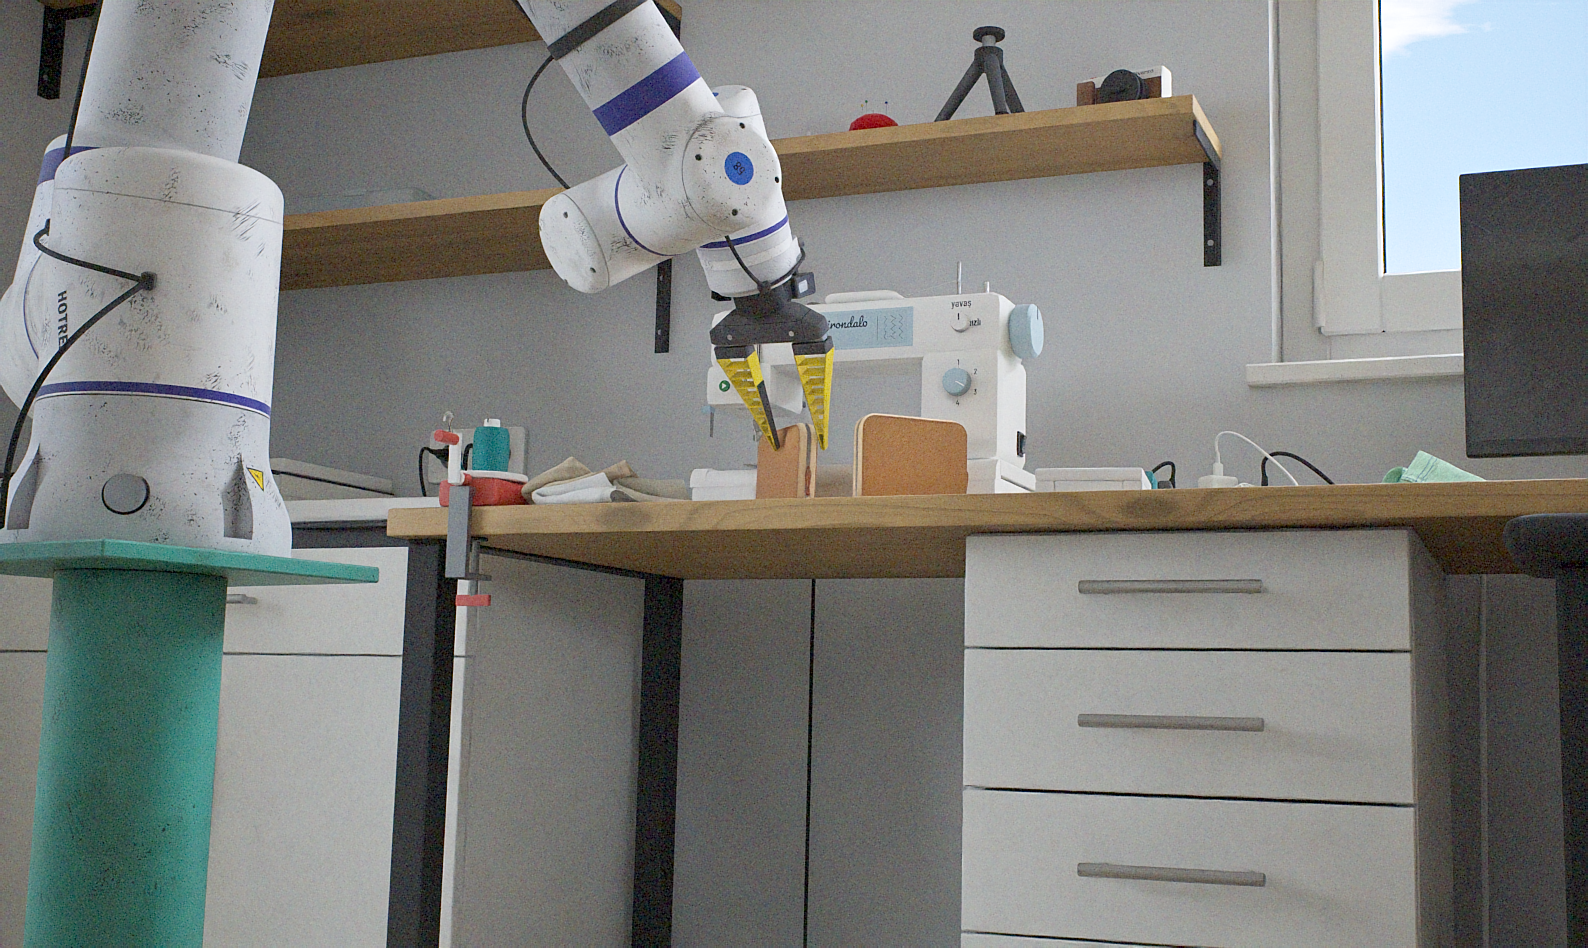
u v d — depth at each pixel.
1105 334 2.271
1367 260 2.221
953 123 2.172
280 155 2.819
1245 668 1.541
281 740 2.089
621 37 1.500
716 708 2.405
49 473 1.178
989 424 1.936
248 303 1.248
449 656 1.858
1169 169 2.269
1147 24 2.307
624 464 1.808
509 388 2.598
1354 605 1.514
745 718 2.387
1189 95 2.065
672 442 2.485
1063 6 2.354
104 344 1.195
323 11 2.565
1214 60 2.266
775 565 2.115
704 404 2.474
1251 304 2.206
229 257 1.235
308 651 2.092
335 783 2.052
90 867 1.169
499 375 2.608
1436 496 1.458
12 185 2.502
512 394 2.595
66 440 1.189
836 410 2.398
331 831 2.046
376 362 2.694
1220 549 1.563
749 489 2.007
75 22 2.620
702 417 2.473
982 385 1.945
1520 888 2.002
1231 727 1.499
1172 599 1.573
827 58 2.475
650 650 2.331
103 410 1.189
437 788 1.830
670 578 2.333
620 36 1.500
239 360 1.238
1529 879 2.000
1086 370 2.274
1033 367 2.302
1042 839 1.588
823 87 2.472
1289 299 2.269
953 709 2.280
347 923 2.021
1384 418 2.128
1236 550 1.558
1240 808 1.527
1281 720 1.524
